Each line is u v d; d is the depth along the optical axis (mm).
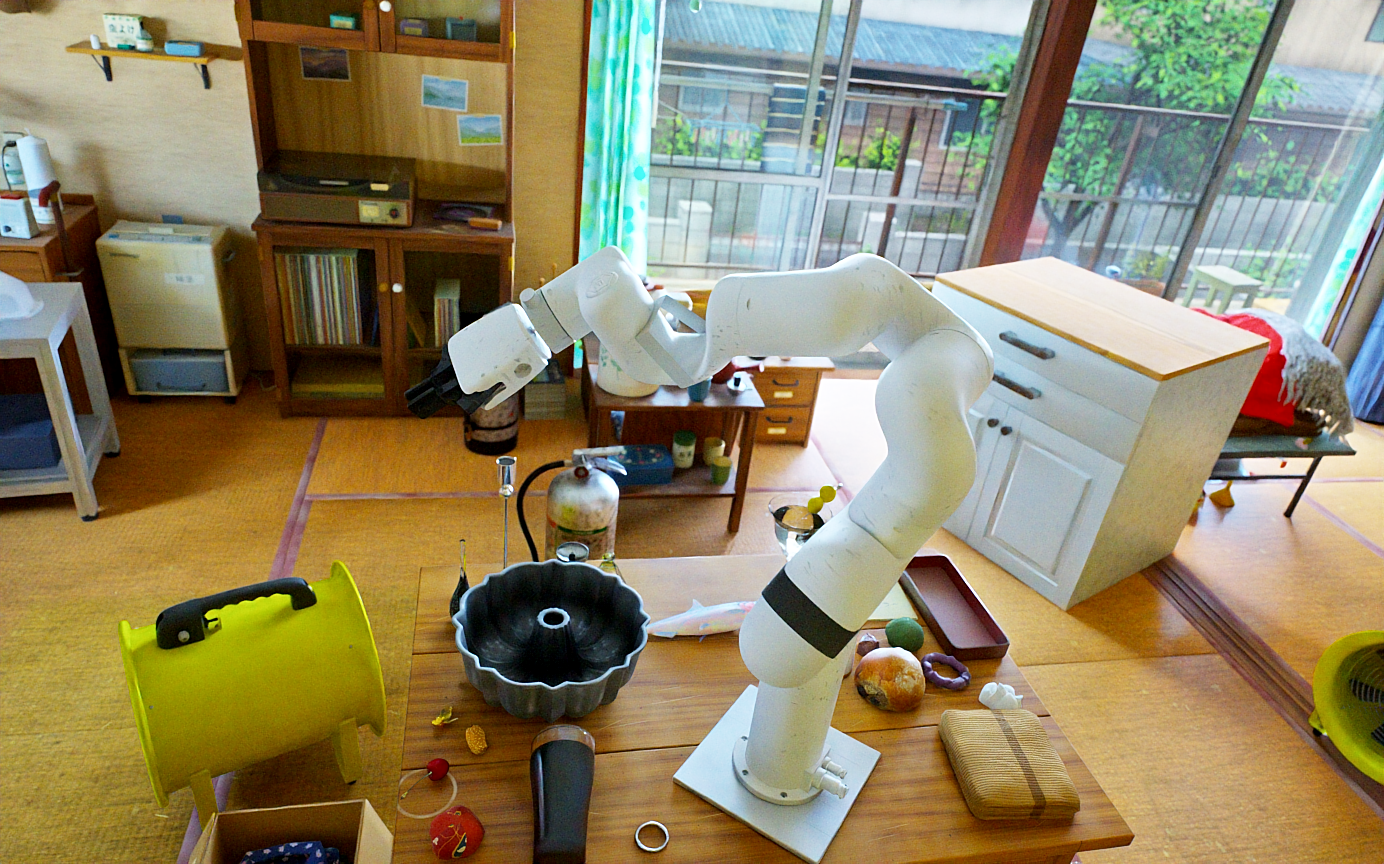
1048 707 2301
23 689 1981
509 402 2973
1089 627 2606
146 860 1675
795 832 1062
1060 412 2534
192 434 2950
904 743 1214
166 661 1599
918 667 1272
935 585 1525
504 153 3129
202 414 3065
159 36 2781
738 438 3284
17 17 2685
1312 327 4346
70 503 2566
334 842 1612
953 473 805
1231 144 3839
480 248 2916
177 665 1600
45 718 1922
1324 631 2721
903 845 1074
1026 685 1342
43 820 1720
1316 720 2333
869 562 859
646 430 2936
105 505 2577
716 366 951
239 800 1805
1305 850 2002
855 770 1153
